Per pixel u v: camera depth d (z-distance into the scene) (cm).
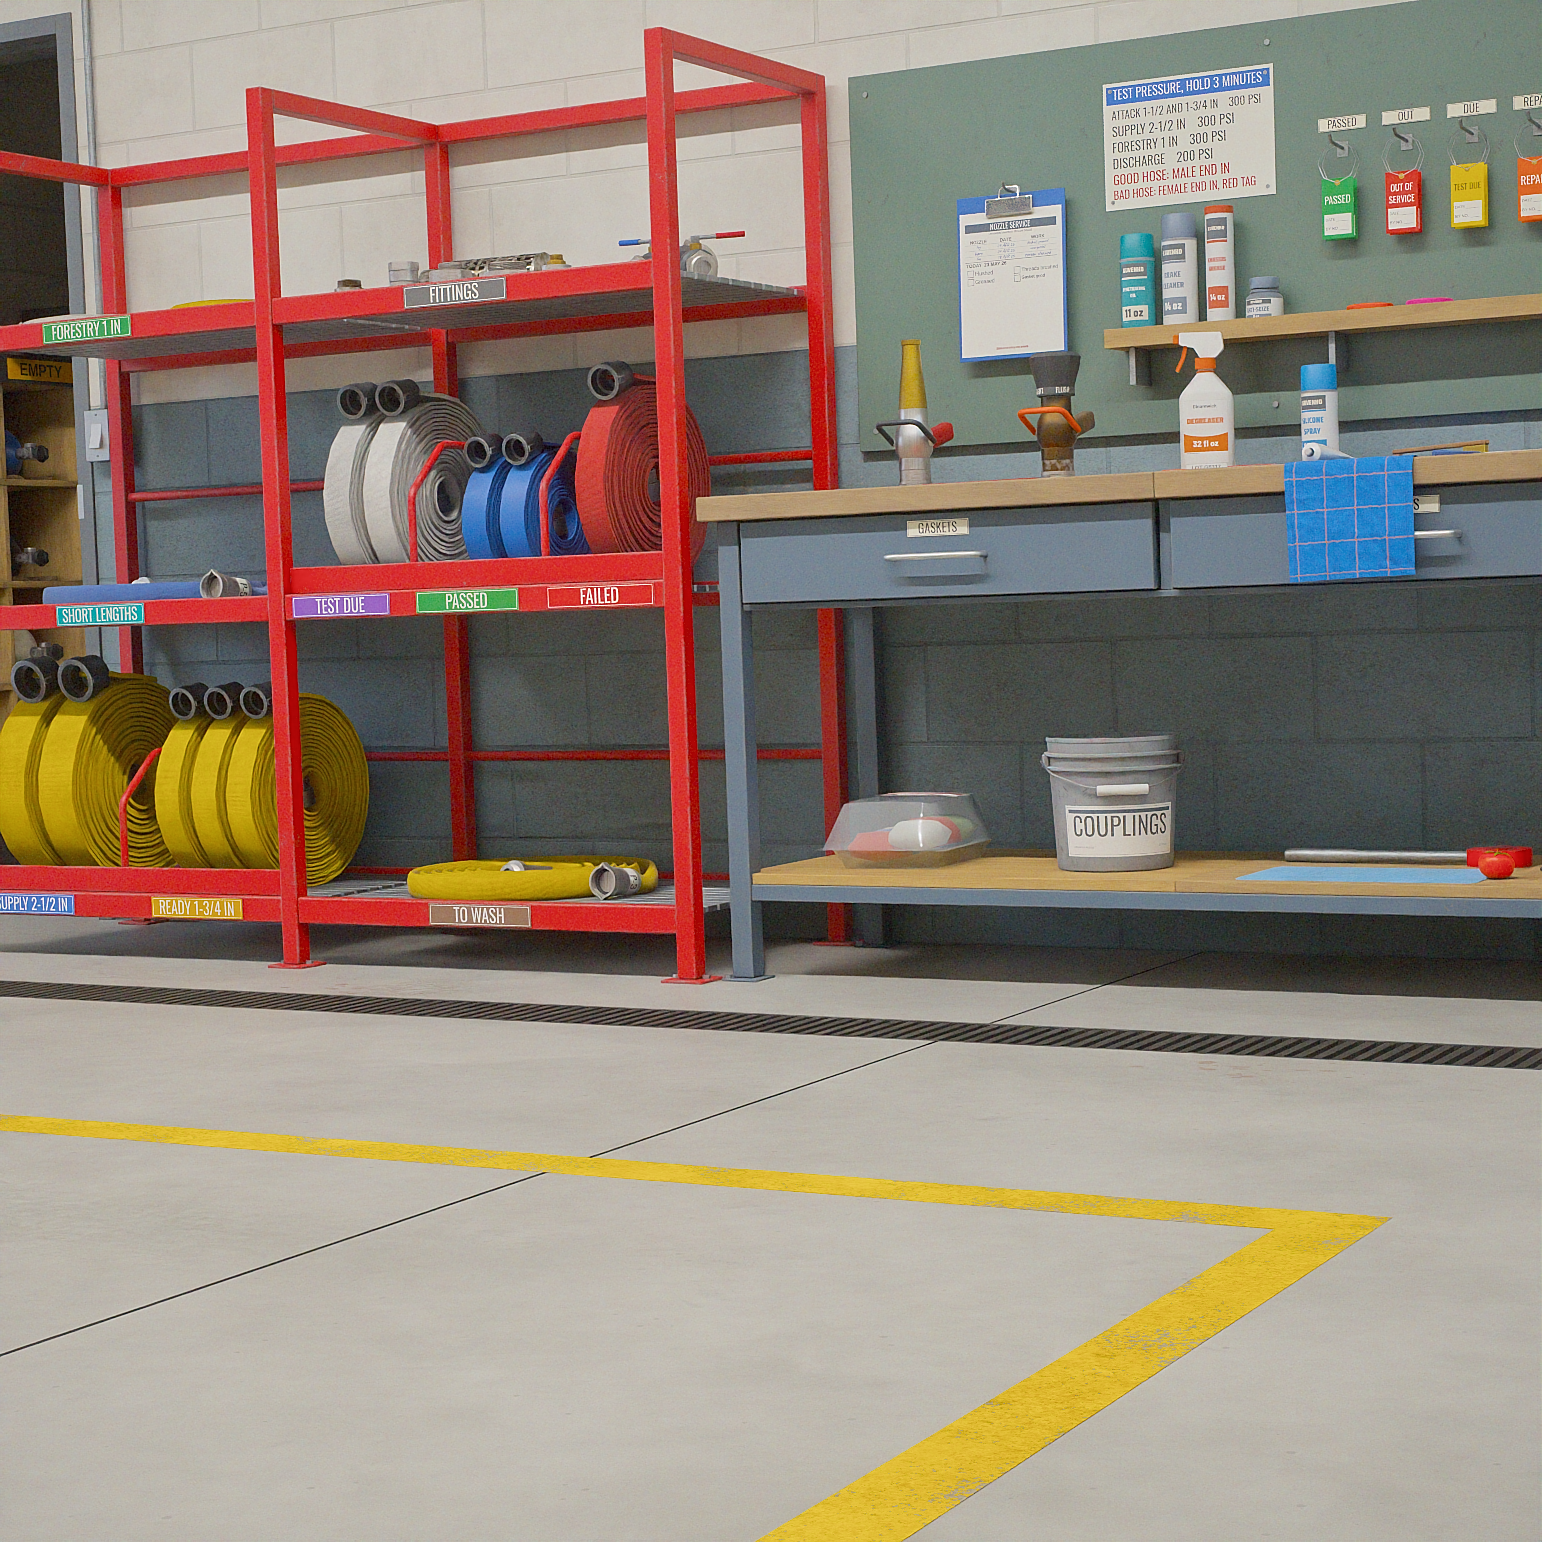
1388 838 545.2
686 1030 483.3
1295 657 551.7
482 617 642.1
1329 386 529.8
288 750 587.6
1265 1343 270.1
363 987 554.8
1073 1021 478.4
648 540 575.7
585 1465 238.9
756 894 542.8
